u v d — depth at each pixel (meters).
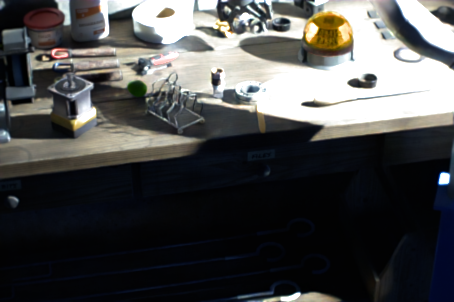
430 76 2.730
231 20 2.757
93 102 2.644
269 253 3.248
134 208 3.399
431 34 2.357
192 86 2.699
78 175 2.537
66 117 2.487
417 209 3.417
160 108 2.522
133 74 2.752
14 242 3.382
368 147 2.659
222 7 2.734
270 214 3.521
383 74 2.739
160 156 2.501
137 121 2.567
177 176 2.595
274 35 2.918
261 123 2.546
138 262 3.219
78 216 3.374
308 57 2.770
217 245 3.283
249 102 2.616
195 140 2.498
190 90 2.683
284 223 3.368
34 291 3.112
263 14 2.745
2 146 2.486
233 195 3.447
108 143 2.491
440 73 2.742
